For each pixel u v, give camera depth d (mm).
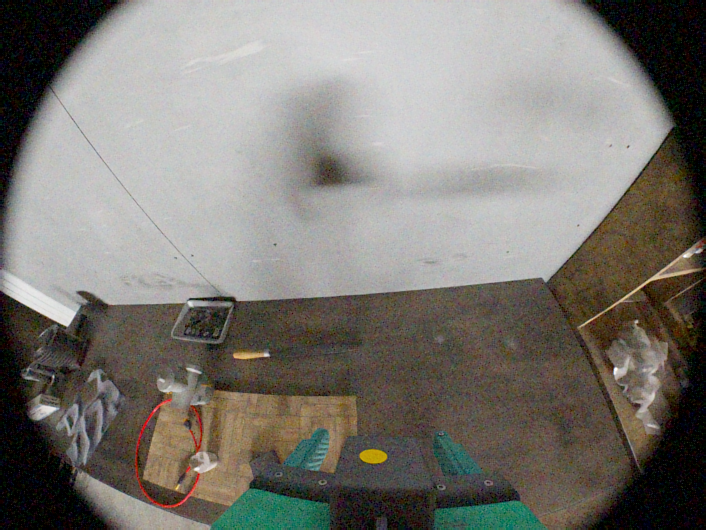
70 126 199
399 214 400
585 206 365
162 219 376
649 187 266
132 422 408
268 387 476
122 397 450
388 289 611
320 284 582
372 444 71
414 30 177
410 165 320
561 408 360
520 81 207
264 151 293
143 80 186
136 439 381
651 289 482
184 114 233
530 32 160
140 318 632
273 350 525
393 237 448
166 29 150
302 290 604
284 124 264
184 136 257
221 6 145
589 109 215
